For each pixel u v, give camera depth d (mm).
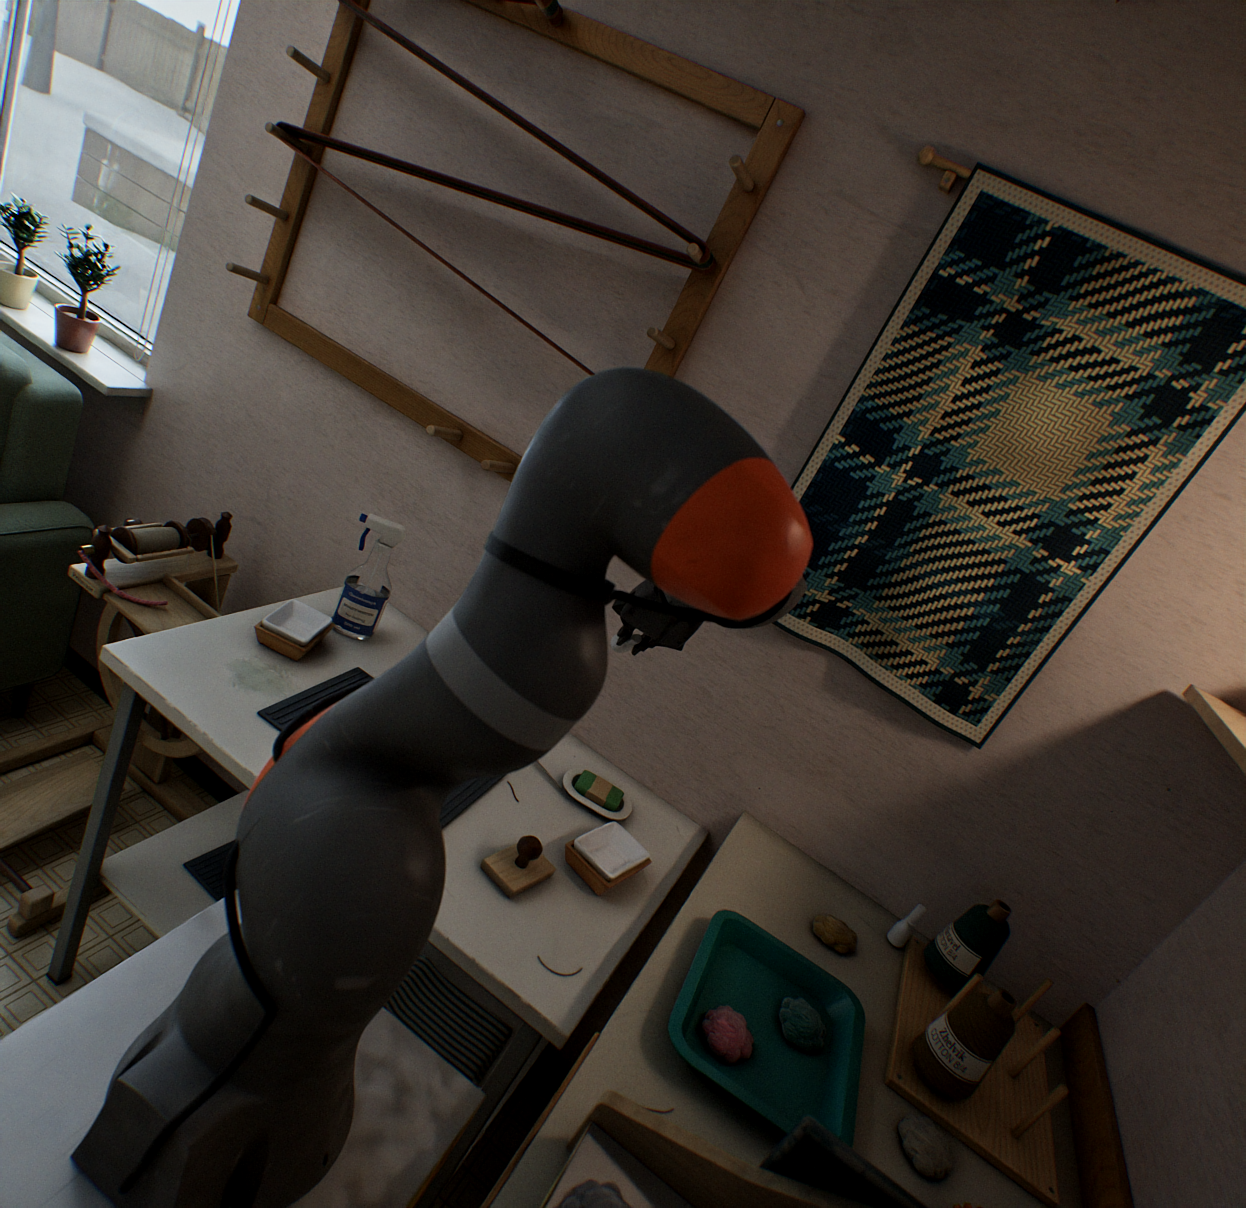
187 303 1849
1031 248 1158
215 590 1800
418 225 1573
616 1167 754
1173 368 1116
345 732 672
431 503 1680
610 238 1371
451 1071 975
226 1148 716
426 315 1603
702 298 1359
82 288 1879
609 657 1581
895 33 1194
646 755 1589
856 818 1443
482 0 1414
